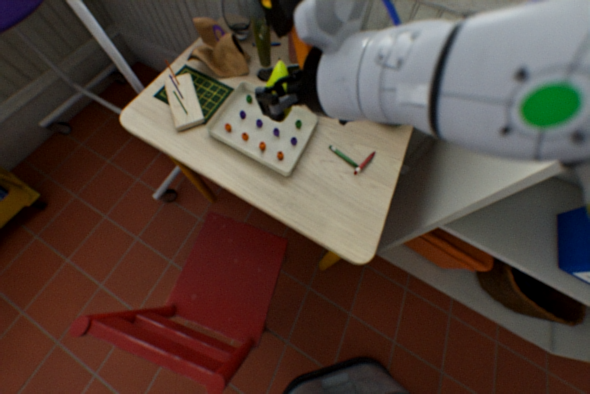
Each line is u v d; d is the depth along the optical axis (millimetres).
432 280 821
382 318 840
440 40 122
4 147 953
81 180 997
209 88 561
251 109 541
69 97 1090
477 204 392
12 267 841
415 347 808
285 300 846
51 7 929
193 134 505
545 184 574
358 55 174
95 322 323
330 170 486
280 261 615
